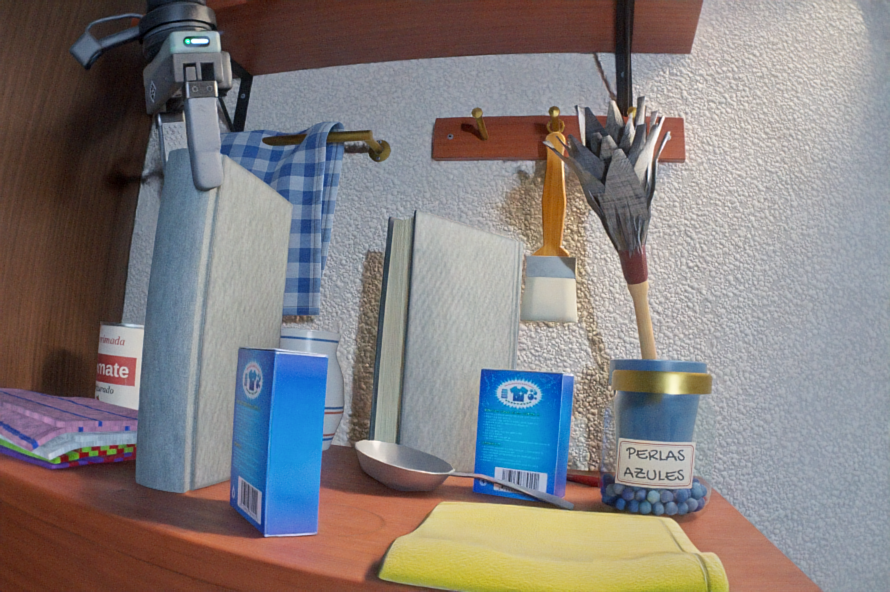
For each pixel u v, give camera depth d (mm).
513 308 588
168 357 355
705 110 616
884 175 553
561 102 658
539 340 631
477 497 432
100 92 676
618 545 280
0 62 511
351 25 635
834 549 519
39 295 607
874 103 564
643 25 582
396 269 517
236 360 417
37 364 604
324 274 702
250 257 432
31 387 594
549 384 431
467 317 538
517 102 671
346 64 730
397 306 511
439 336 513
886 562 499
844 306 552
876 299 542
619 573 229
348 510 363
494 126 659
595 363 613
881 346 535
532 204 652
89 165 674
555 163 605
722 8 624
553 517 332
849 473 527
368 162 707
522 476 430
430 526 316
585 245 632
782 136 590
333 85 735
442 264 518
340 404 606
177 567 263
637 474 368
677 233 608
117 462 406
